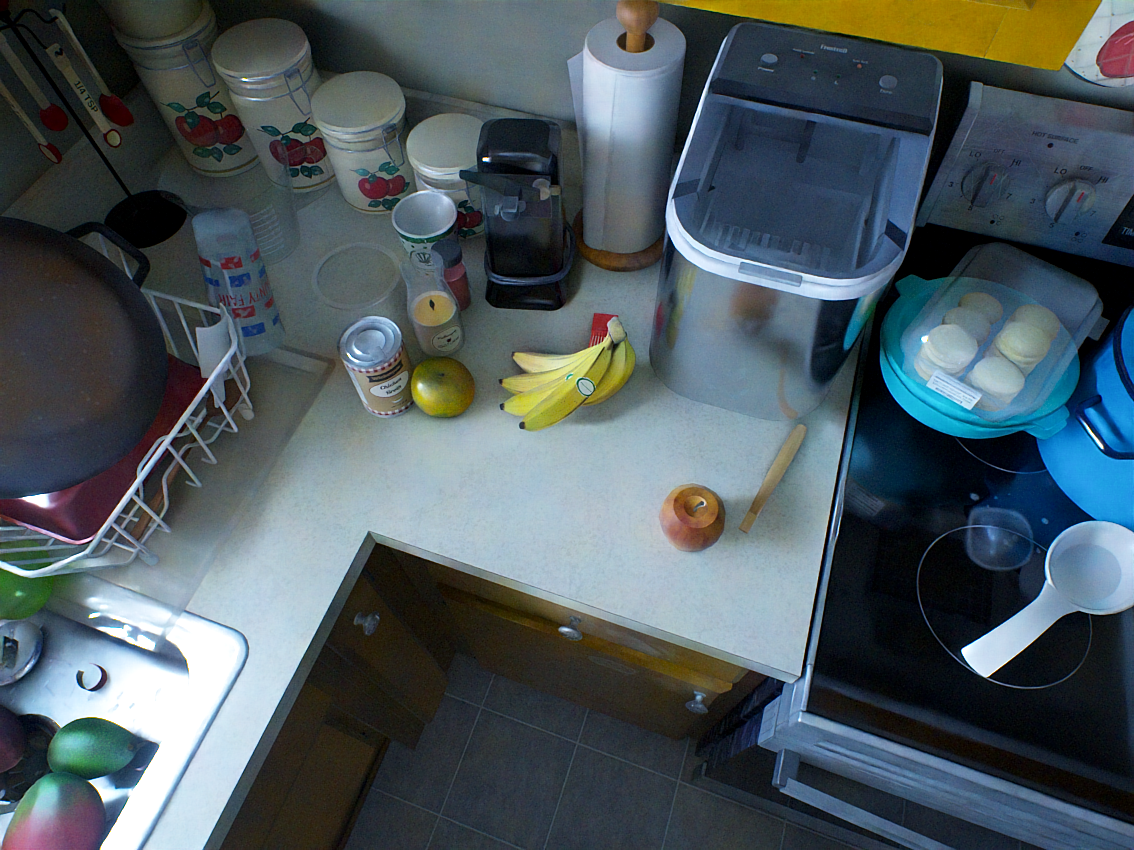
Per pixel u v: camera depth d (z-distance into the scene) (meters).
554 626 1.033
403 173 1.057
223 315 0.805
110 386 0.742
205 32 0.985
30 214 0.996
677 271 0.745
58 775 0.792
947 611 0.775
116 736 0.839
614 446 0.890
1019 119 0.771
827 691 0.736
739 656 0.760
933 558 0.806
